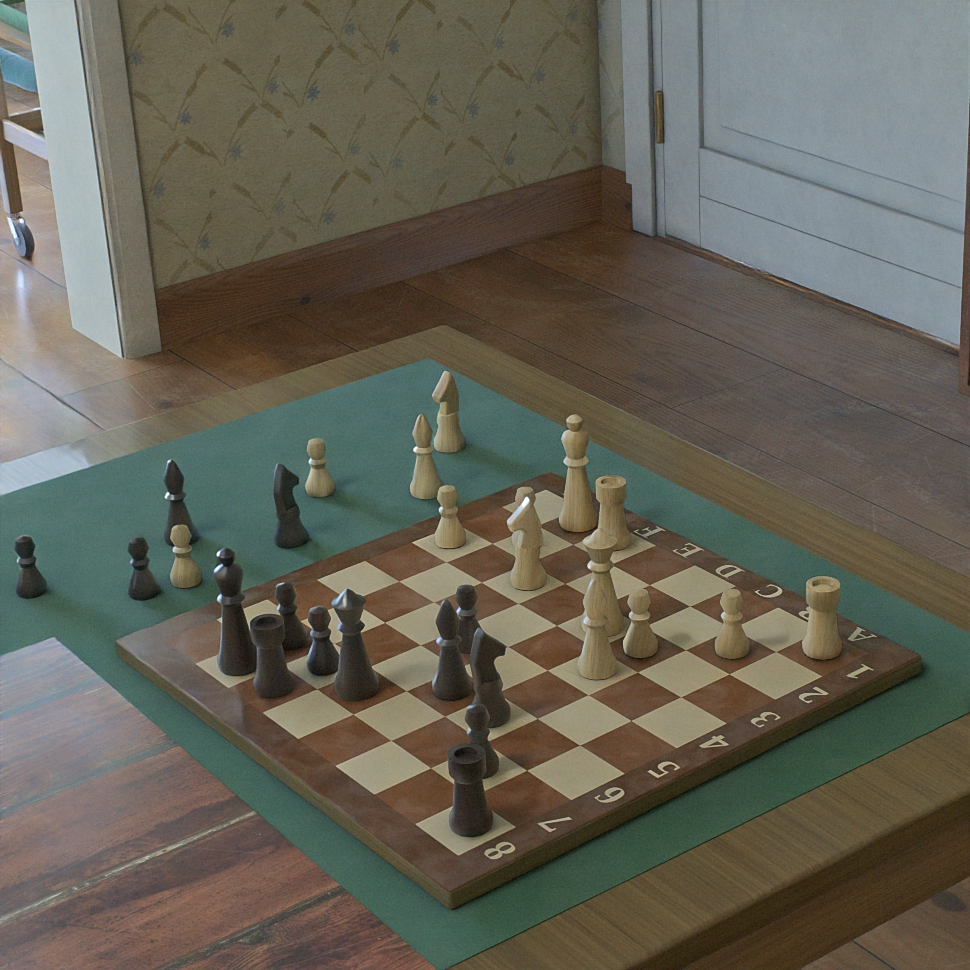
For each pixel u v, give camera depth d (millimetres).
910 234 3839
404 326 4073
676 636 1497
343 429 1863
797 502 1698
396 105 4174
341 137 4126
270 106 4015
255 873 1301
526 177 4411
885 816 1322
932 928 2415
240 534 1698
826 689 1427
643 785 1340
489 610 1543
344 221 4192
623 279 4229
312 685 1465
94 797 1382
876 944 2395
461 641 1489
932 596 1556
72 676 1517
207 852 1323
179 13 3848
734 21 4061
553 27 4329
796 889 1275
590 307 4108
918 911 2443
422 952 1228
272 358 3970
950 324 3824
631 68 4323
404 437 1842
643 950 1220
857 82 3845
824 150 3965
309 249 4159
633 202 4445
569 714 1416
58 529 1723
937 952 2378
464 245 4358
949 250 3773
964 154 3688
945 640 1500
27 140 4328
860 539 1638
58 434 3721
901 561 1604
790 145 4035
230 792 1379
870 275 3953
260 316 4128
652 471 1760
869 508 3319
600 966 1210
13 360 4027
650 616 1524
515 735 1397
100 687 1502
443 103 4236
